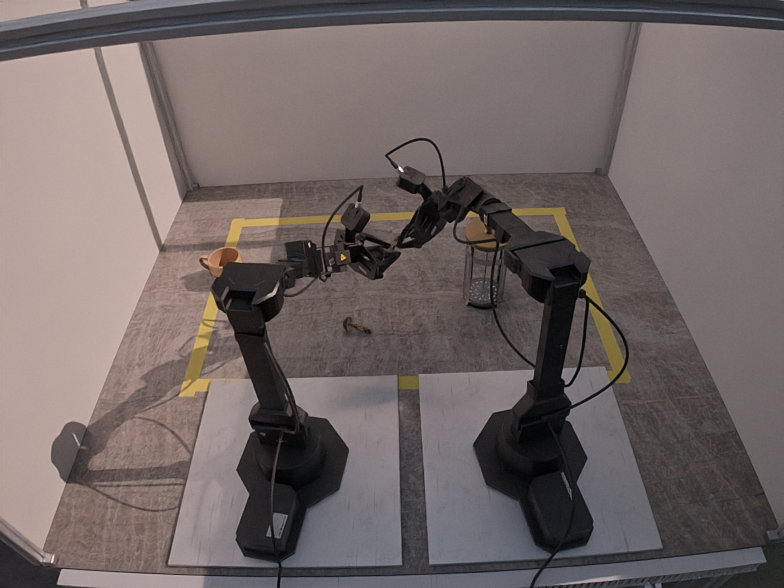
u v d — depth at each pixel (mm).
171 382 1227
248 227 1628
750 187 1009
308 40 1475
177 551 942
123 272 1343
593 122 1658
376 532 963
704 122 1159
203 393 1203
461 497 1004
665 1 295
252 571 926
